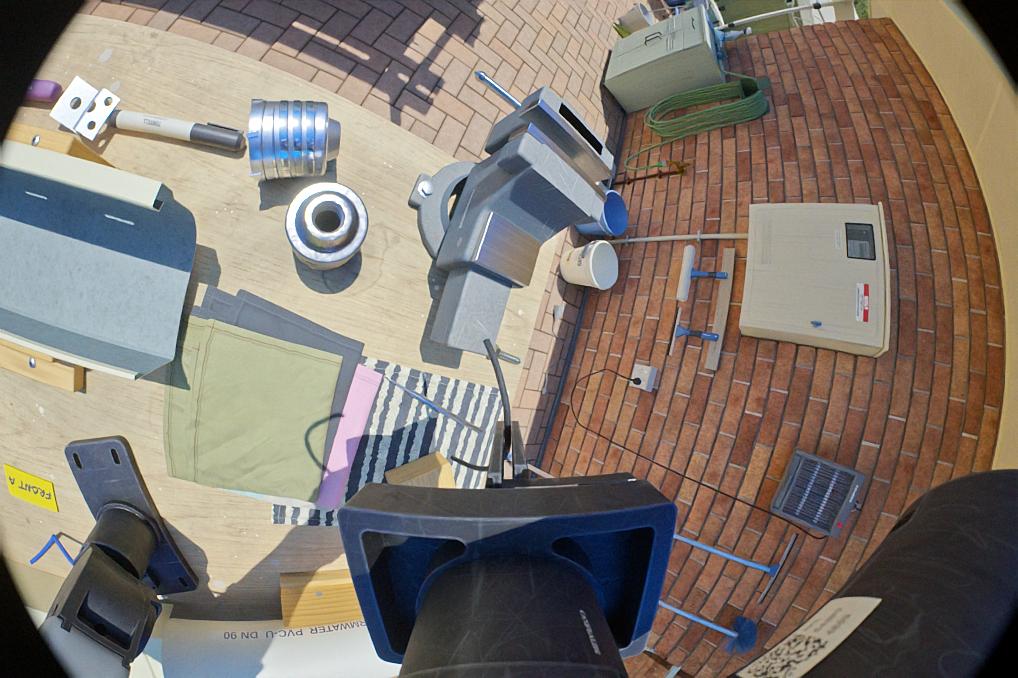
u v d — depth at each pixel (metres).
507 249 0.231
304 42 0.570
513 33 1.111
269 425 0.190
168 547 0.121
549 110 0.175
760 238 0.958
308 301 0.216
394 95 0.870
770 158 1.030
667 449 1.233
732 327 1.125
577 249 1.566
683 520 1.080
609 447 1.472
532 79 1.266
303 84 0.160
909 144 0.454
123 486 0.097
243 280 0.175
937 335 0.441
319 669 0.144
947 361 0.400
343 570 0.257
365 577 0.065
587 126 0.205
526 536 0.068
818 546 0.638
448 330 0.233
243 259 0.171
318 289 0.220
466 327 0.237
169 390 0.137
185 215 0.110
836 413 0.731
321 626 0.186
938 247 0.427
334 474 0.233
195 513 0.151
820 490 0.705
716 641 0.756
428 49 0.883
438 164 0.268
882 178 0.600
